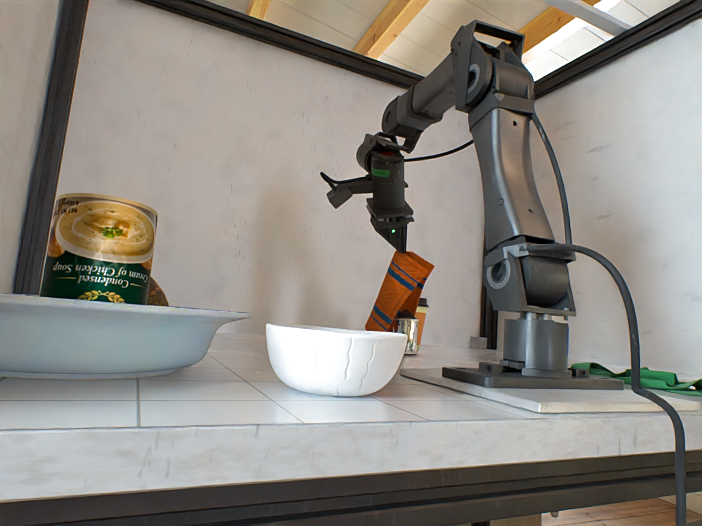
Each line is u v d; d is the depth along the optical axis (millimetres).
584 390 456
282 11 2334
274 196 1274
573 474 356
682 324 1016
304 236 1304
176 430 230
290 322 1262
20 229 984
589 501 360
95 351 321
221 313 365
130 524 235
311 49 1314
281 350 348
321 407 307
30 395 272
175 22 1202
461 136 1581
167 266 1144
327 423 265
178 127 1183
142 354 343
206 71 1225
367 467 272
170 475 227
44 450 206
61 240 355
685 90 1072
